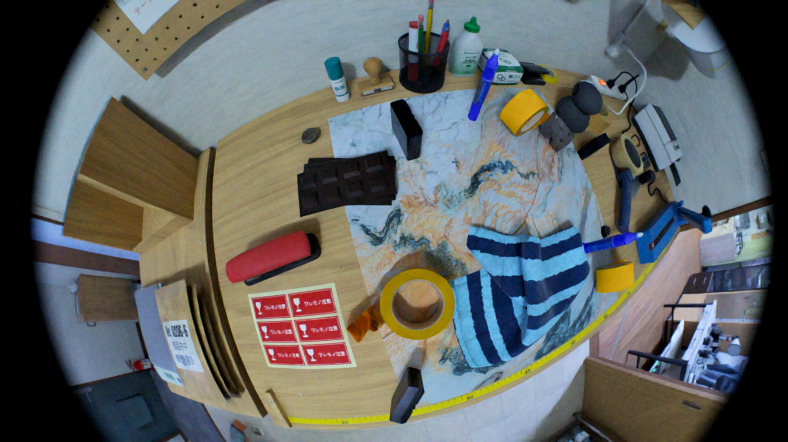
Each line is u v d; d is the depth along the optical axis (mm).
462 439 888
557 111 349
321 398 267
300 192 303
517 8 228
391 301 262
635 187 332
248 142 355
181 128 260
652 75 254
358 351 286
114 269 500
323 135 351
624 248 306
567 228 291
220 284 302
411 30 249
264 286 304
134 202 282
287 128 357
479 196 327
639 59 256
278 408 249
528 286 241
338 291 303
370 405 267
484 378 273
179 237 319
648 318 960
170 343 210
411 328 257
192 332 223
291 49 254
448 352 284
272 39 216
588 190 330
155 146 203
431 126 350
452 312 258
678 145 245
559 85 386
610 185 334
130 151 136
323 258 312
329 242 317
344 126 352
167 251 313
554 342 279
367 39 290
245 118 355
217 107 282
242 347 281
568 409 872
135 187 157
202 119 282
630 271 215
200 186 341
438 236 316
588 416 741
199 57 160
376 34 284
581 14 193
